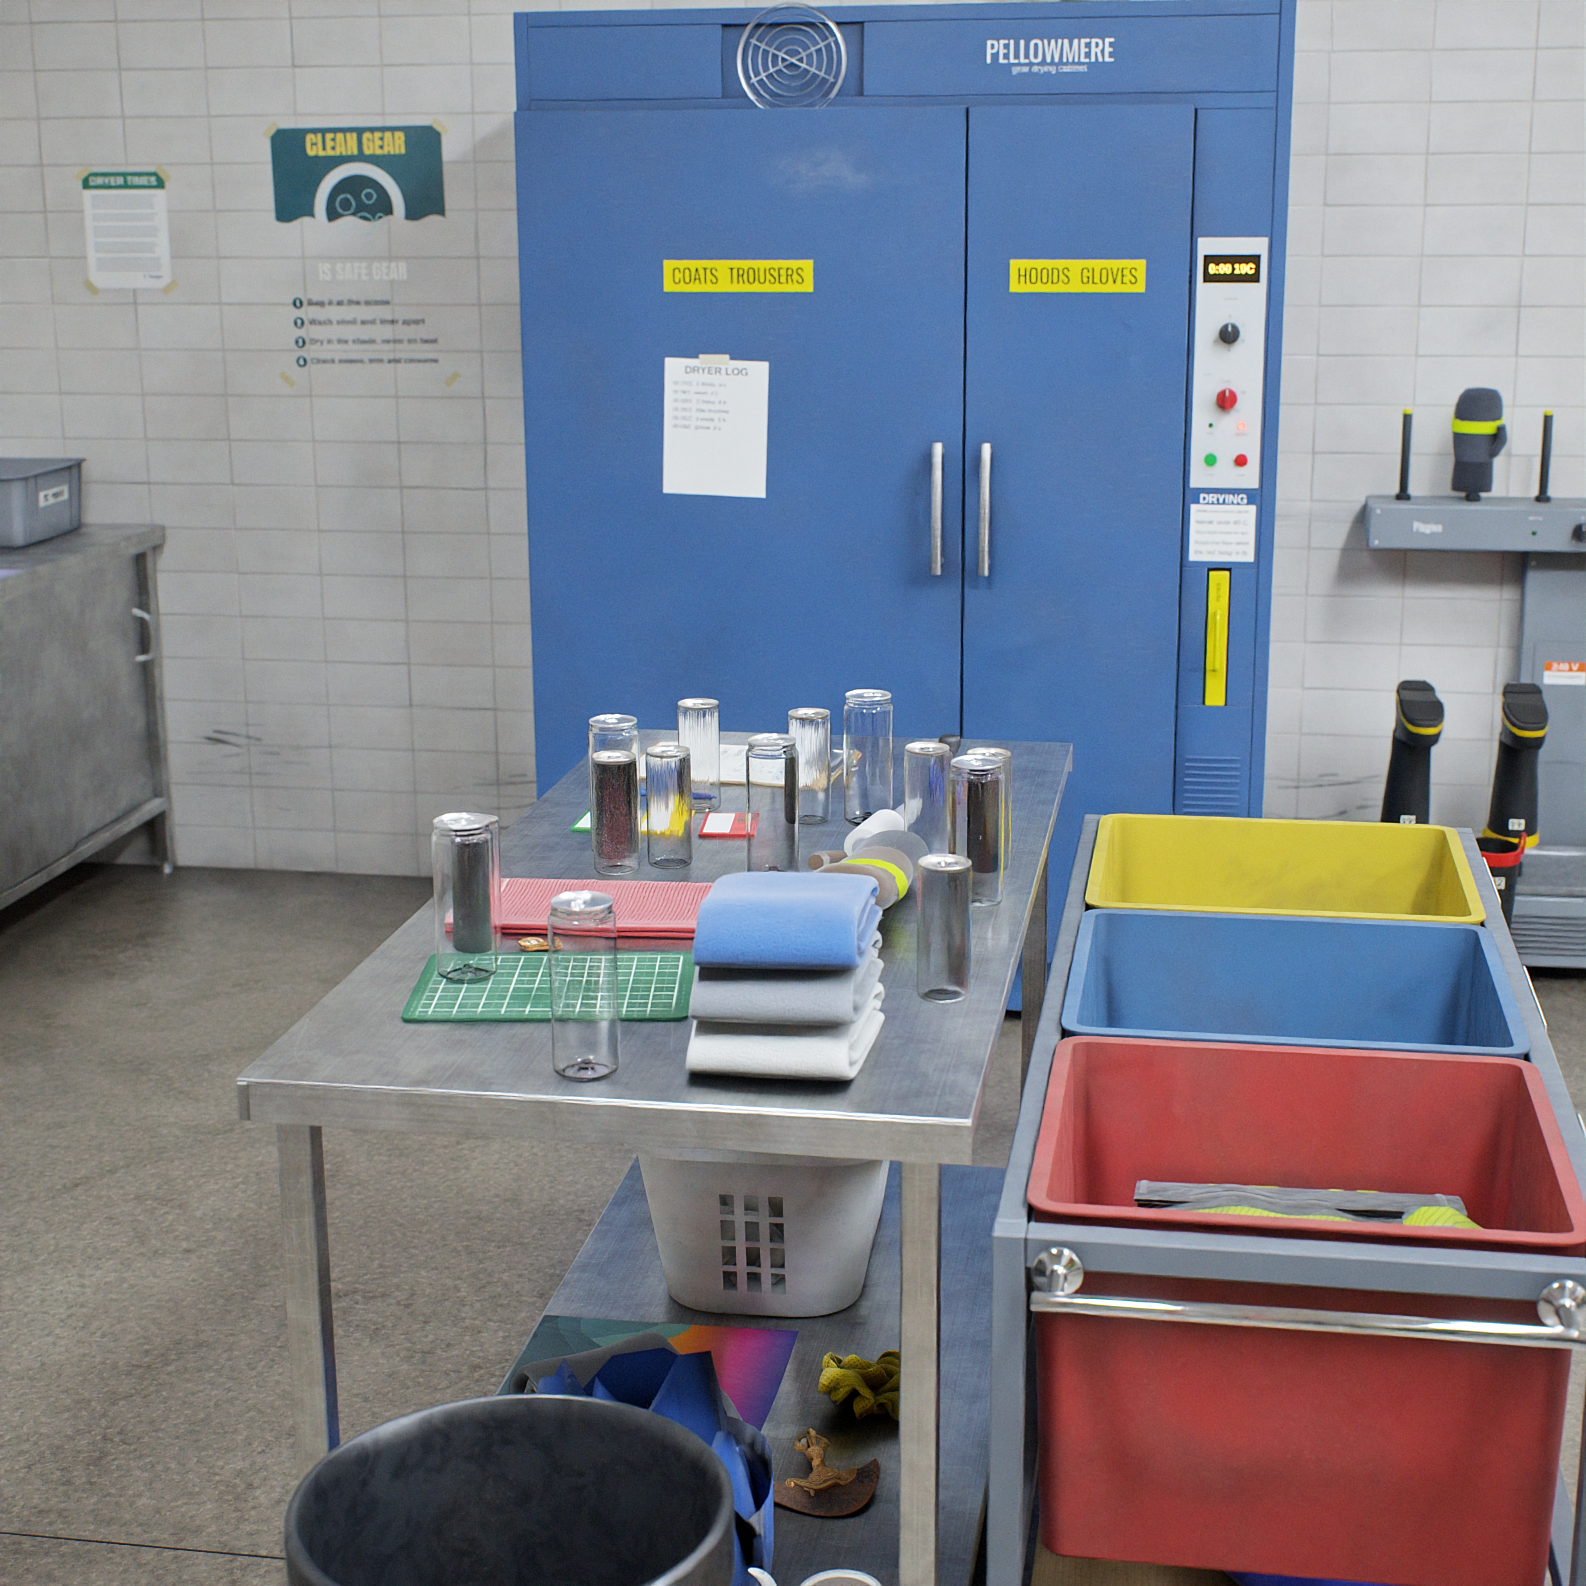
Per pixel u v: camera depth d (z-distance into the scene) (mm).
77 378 6138
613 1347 3194
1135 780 4984
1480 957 3108
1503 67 5399
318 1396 2484
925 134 4743
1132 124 4674
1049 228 4747
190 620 6245
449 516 6061
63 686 5787
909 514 4930
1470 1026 3164
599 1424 2337
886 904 2854
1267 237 4715
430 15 5770
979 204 4758
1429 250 5518
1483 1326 2147
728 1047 2377
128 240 6026
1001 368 4828
